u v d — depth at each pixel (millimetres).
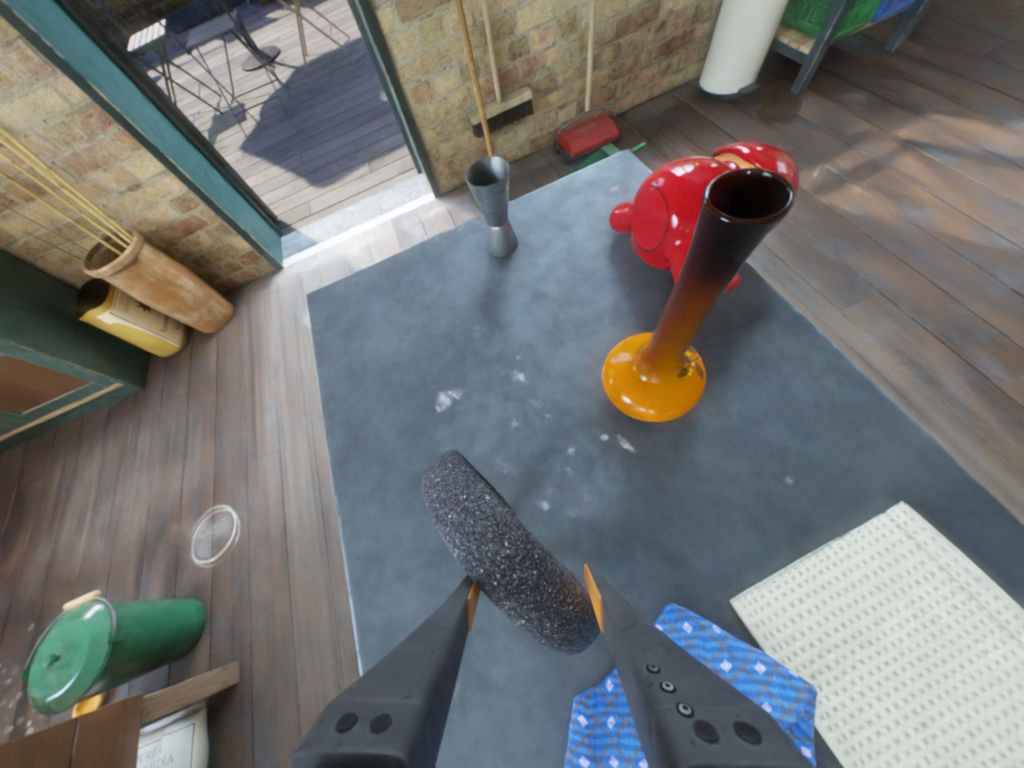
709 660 209
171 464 1373
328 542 1111
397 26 1169
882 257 1128
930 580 213
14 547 1361
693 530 254
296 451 1279
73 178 1198
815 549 234
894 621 209
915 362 980
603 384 286
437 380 354
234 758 920
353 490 322
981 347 962
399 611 272
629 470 280
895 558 221
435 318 388
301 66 2763
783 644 214
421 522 297
